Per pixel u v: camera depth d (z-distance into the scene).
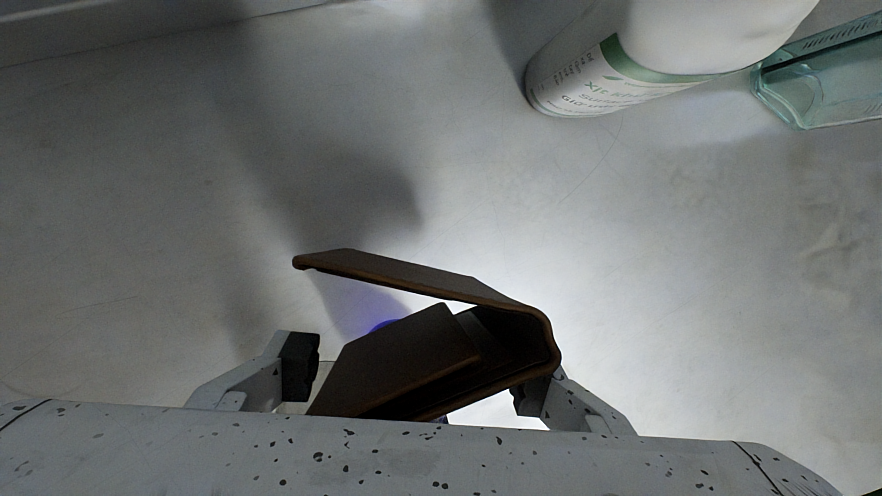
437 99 0.284
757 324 0.351
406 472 0.082
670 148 0.315
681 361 0.346
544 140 0.299
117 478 0.073
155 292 0.276
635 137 0.309
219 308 0.284
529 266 0.313
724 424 0.363
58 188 0.258
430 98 0.283
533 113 0.295
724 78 0.312
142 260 0.272
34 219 0.259
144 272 0.273
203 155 0.268
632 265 0.325
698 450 0.098
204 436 0.083
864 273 0.359
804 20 0.314
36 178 0.256
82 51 0.249
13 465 0.073
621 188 0.314
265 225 0.280
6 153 0.251
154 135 0.262
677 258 0.330
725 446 0.101
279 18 0.262
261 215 0.279
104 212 0.264
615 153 0.309
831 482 0.392
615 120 0.305
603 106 0.252
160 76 0.257
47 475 0.072
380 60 0.275
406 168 0.288
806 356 0.364
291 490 0.075
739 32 0.155
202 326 0.284
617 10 0.175
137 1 0.211
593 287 0.323
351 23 0.268
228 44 0.260
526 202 0.305
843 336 0.367
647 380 0.344
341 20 0.267
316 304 0.294
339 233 0.288
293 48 0.266
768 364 0.360
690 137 0.316
